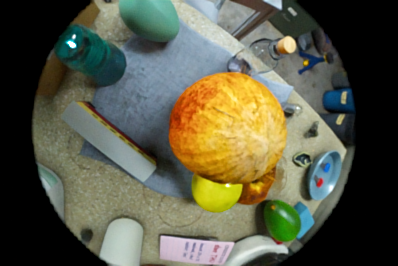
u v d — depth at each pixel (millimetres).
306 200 300
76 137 182
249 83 98
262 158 84
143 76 189
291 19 978
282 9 948
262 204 268
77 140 182
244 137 82
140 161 168
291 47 118
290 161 267
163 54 190
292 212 224
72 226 195
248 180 103
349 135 999
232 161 87
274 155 88
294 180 279
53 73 143
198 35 195
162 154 210
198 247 224
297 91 1316
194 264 259
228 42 207
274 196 272
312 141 274
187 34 192
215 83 104
